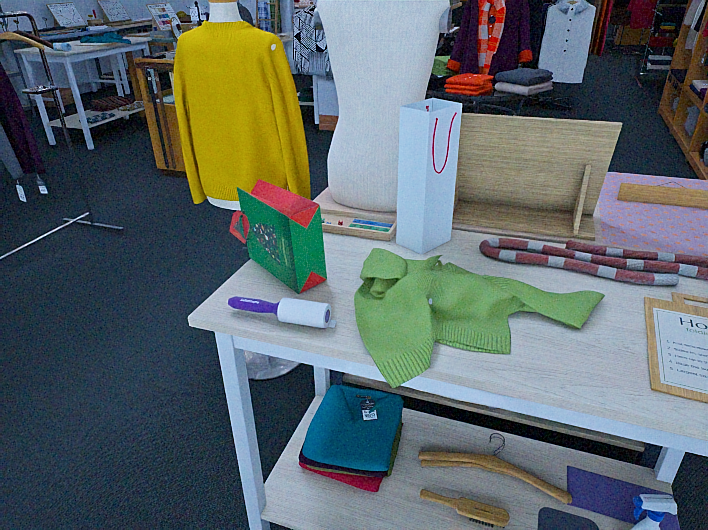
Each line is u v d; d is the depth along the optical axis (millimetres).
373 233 1413
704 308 1108
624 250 1292
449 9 1346
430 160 1229
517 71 3821
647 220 1496
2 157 2668
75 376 2302
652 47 10651
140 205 3963
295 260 1142
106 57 7927
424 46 1370
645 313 1096
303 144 1856
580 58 5770
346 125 1535
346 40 1396
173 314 2702
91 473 1858
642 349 1001
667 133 5382
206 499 1757
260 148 1812
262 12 8224
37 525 1690
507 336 1036
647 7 9278
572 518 1439
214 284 2953
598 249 1306
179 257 3237
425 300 1061
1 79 2630
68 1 7188
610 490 1513
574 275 1241
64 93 6909
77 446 1964
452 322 1075
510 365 966
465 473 1572
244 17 4961
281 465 1607
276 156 1842
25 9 6637
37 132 5793
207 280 2992
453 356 991
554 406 907
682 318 1077
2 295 2888
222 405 2133
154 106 4148
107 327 2613
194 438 1986
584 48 5710
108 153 5101
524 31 3851
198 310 1138
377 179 1527
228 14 1675
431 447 1658
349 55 1414
